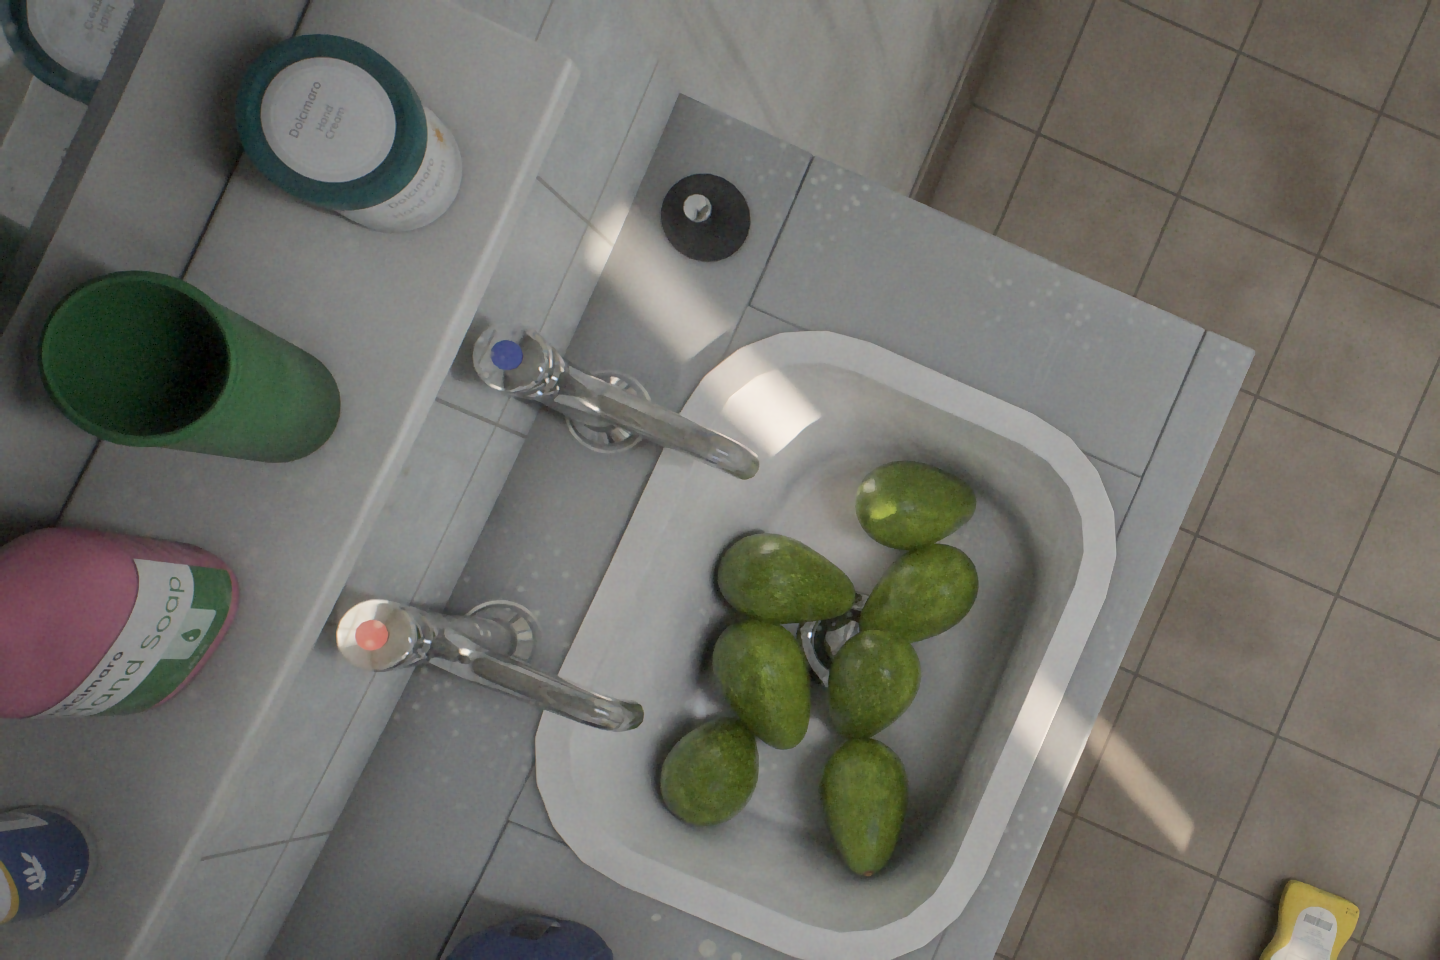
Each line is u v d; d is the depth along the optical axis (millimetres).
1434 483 1920
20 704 606
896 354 1060
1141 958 1887
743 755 1113
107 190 644
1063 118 1940
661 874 1040
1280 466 1920
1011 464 1102
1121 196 1935
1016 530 1195
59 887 666
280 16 695
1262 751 1901
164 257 687
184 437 603
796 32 1273
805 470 1194
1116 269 1931
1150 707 1903
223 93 681
